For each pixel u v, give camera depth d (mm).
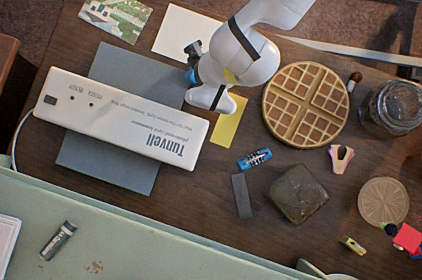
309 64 1145
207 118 1175
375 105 1072
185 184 1166
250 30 813
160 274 620
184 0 1967
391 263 1158
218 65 894
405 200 1103
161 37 1184
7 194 624
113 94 1109
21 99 1319
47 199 624
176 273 620
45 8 1961
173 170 1167
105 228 623
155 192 1164
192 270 620
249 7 791
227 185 1166
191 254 622
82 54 1182
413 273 1157
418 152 1174
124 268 620
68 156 1139
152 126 1105
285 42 1187
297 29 1963
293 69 1146
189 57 1105
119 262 620
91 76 1149
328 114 1141
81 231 622
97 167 1138
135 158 1140
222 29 806
